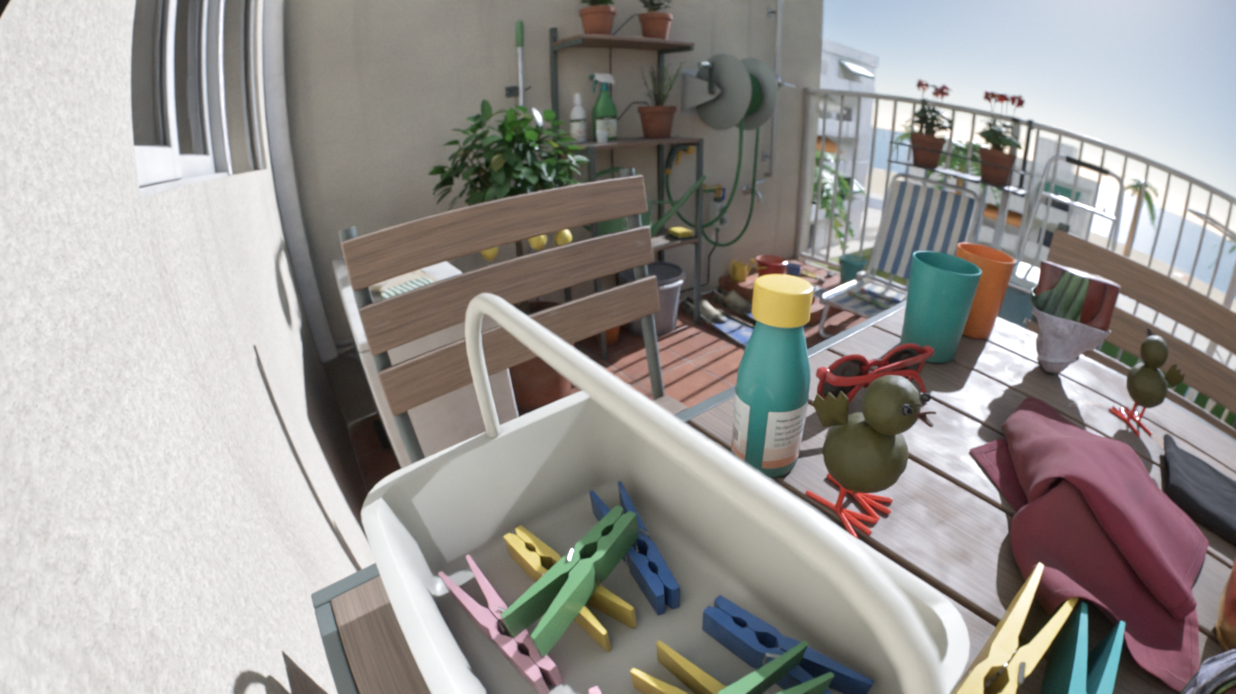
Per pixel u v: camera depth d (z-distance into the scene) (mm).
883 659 164
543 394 1561
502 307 144
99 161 79
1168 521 215
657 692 166
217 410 237
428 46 1145
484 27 1229
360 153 1177
